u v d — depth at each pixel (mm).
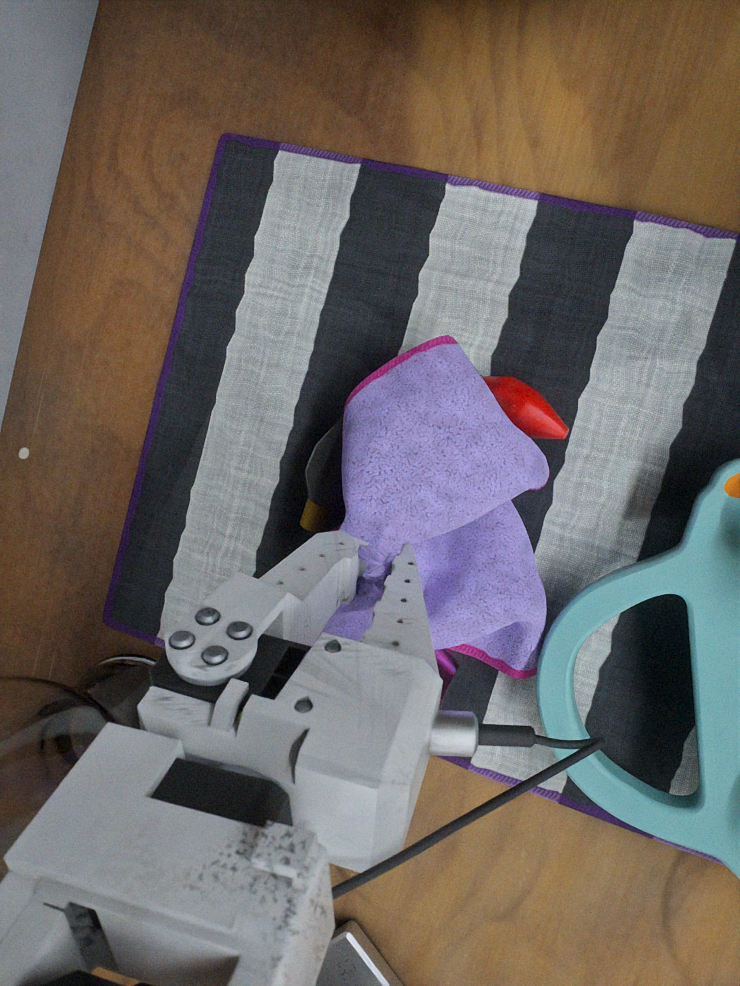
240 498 319
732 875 275
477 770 295
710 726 246
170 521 328
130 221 329
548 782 290
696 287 269
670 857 280
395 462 250
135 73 326
